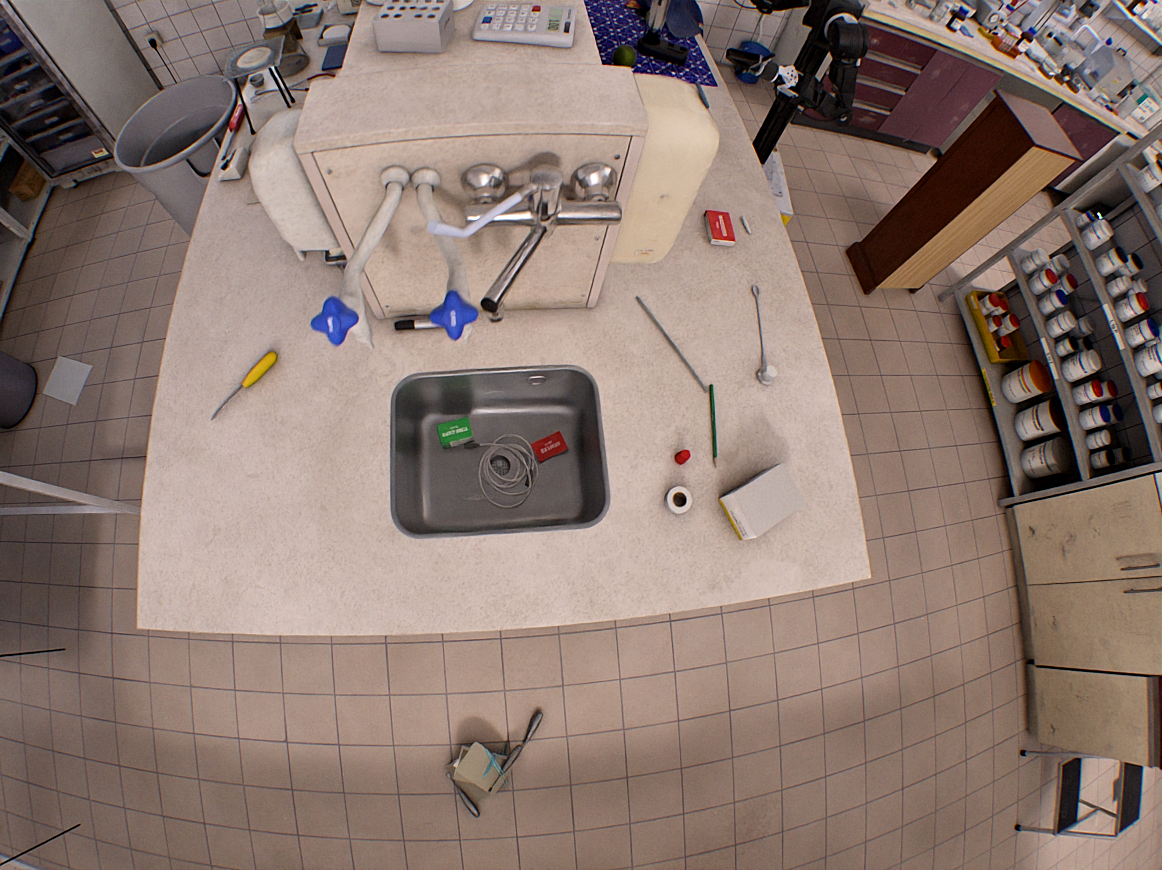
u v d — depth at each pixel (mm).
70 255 1965
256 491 831
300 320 926
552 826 1454
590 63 556
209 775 1410
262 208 1002
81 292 1905
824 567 849
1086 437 1411
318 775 1453
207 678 1510
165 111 1460
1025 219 2475
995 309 1953
